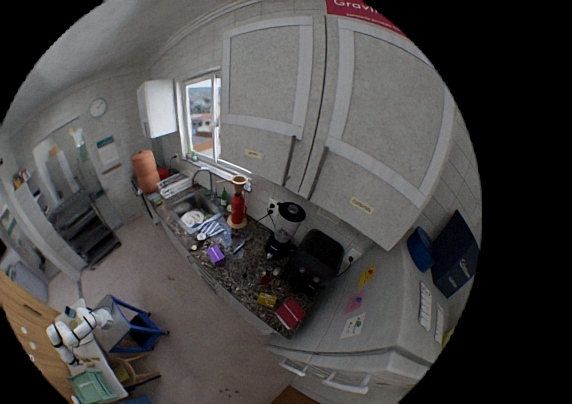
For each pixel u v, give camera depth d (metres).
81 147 2.010
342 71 0.147
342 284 0.611
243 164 0.561
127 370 0.448
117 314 0.615
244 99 0.387
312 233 0.695
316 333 0.470
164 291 1.483
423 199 0.128
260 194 1.014
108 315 0.566
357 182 0.284
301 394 0.420
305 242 0.658
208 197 1.398
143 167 1.208
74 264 1.229
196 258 0.913
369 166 0.236
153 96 0.910
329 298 0.653
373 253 0.453
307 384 0.505
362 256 0.561
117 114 1.236
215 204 1.321
